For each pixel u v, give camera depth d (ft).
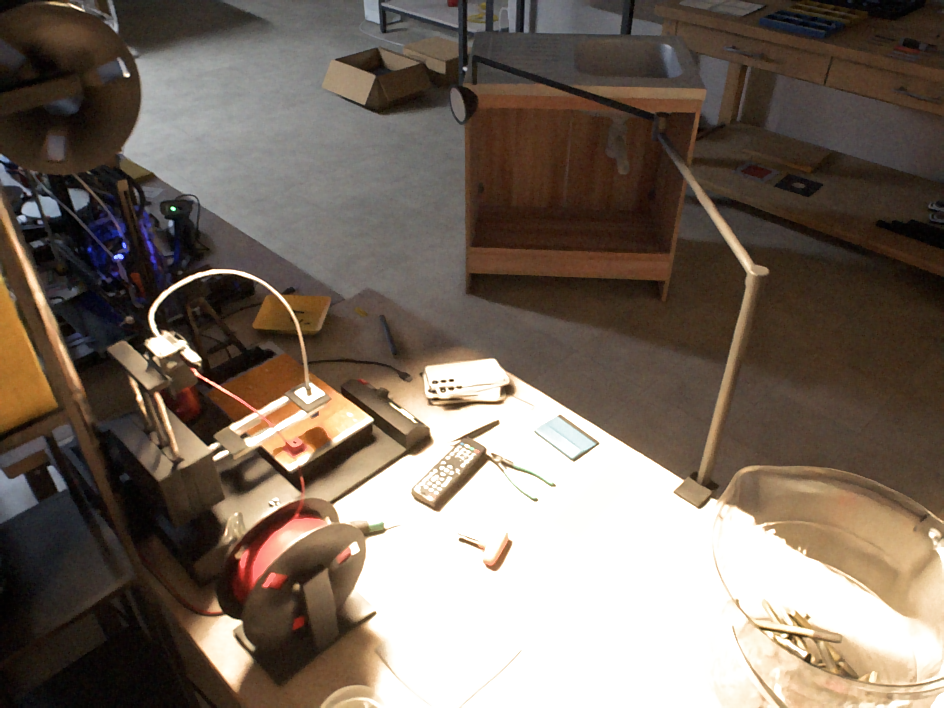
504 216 11.261
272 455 4.436
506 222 11.122
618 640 3.705
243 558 3.387
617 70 10.101
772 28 9.897
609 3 14.278
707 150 12.373
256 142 14.280
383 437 4.734
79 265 5.444
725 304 10.193
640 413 8.566
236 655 3.651
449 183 12.956
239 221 11.967
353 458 4.597
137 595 5.472
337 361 5.358
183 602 3.875
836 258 11.075
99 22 3.081
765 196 11.142
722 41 10.416
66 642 6.426
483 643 3.690
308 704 3.466
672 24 10.821
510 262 10.040
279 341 5.537
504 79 8.753
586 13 14.721
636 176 11.069
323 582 3.408
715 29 10.412
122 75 3.241
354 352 5.436
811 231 11.676
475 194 10.679
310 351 5.446
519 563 4.051
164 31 19.630
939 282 10.585
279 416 4.686
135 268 5.223
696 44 10.698
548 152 10.951
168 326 5.033
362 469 4.528
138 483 3.973
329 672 3.583
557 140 10.834
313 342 5.526
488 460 4.625
